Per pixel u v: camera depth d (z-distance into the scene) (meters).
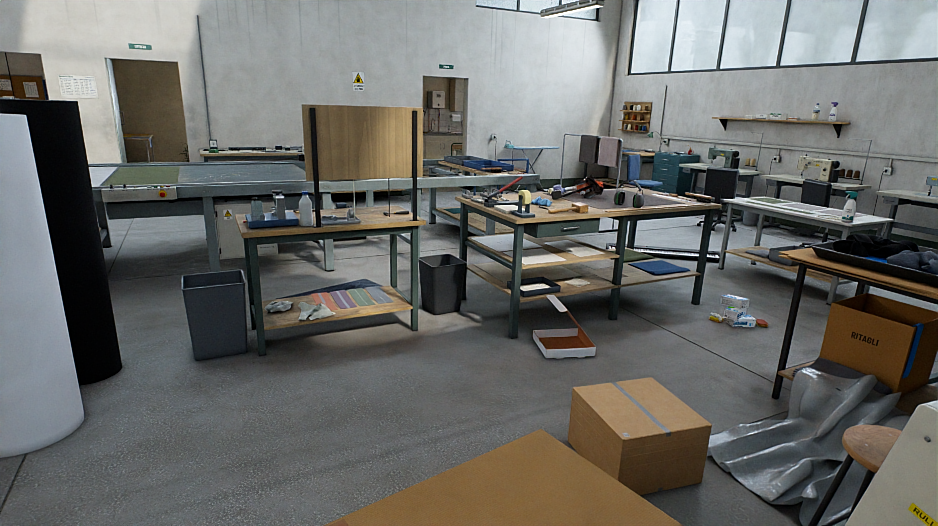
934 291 2.450
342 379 3.329
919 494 0.770
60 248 2.947
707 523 2.261
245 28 8.165
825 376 3.054
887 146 7.026
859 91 7.255
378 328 4.093
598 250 4.353
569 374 3.483
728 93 9.014
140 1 7.523
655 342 4.005
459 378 3.386
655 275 4.600
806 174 7.993
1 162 2.286
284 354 3.629
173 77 11.283
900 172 6.925
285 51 8.488
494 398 3.169
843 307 3.050
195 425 2.818
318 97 8.883
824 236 6.667
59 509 2.226
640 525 1.451
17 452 2.545
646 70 10.714
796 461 2.675
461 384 3.315
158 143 11.476
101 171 5.442
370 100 9.267
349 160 3.486
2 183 2.300
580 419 2.641
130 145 11.266
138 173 5.380
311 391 3.181
